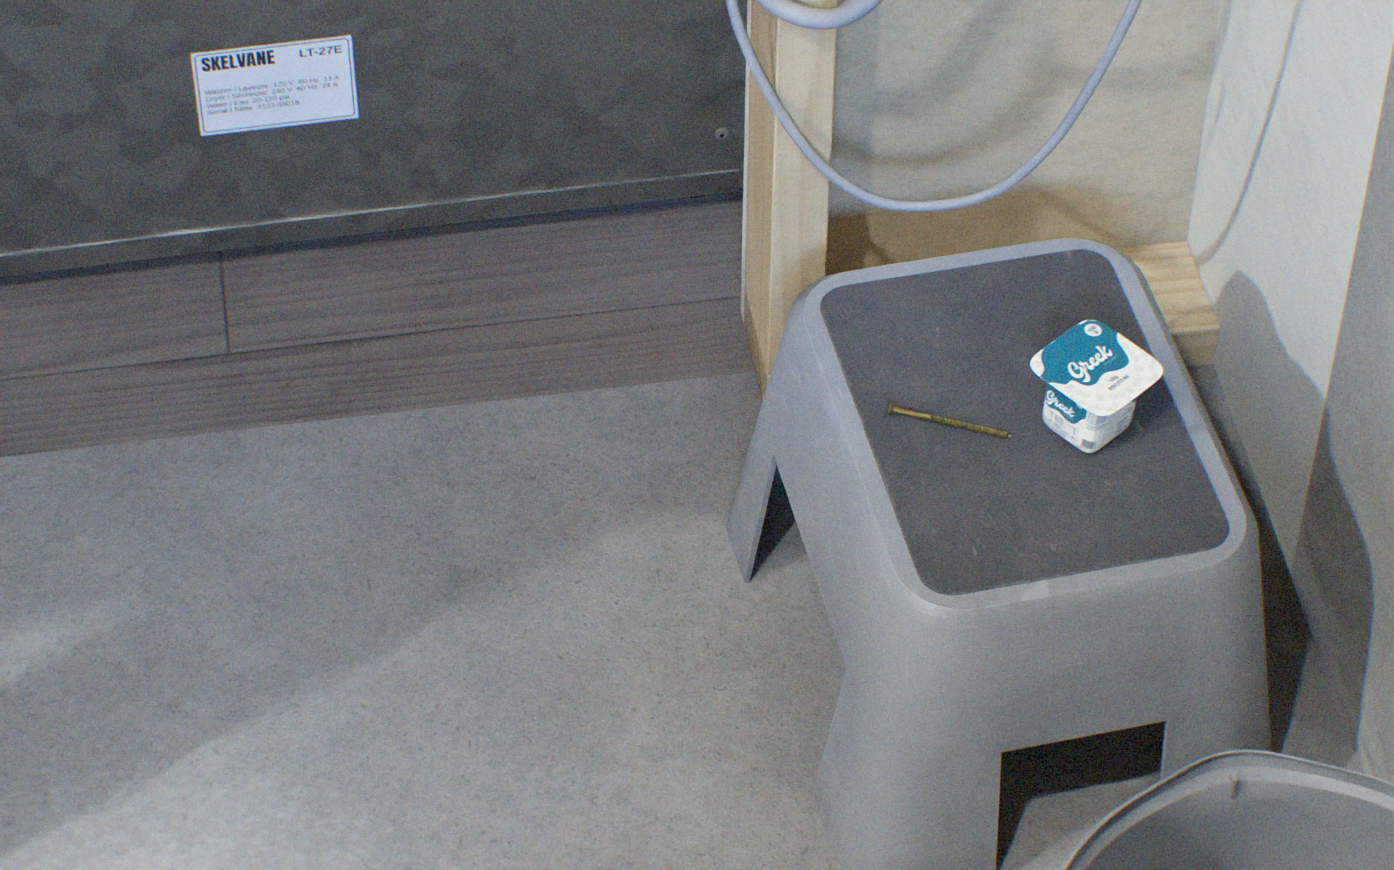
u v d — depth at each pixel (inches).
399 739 85.72
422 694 86.71
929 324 83.54
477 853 83.36
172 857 83.13
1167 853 73.15
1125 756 85.55
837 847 83.08
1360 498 82.86
